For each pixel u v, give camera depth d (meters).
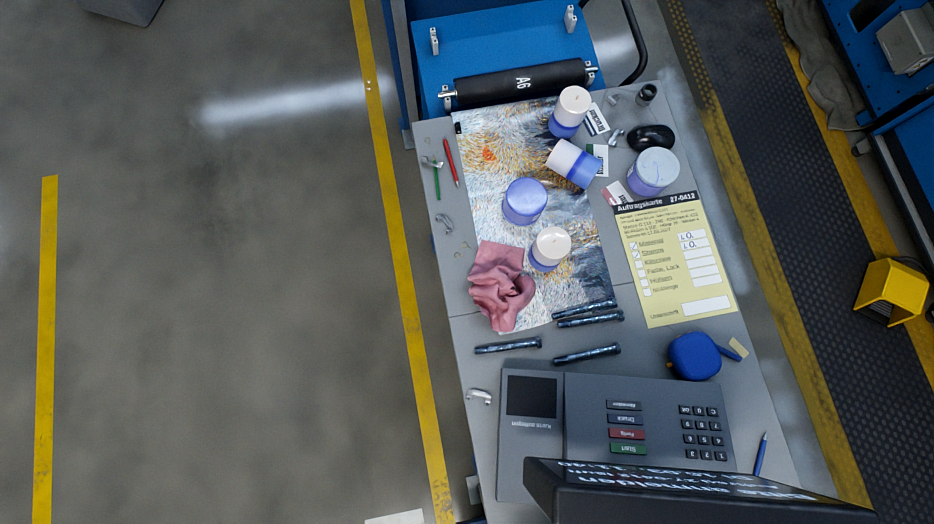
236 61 2.384
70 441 1.931
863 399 1.958
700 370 1.034
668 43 2.403
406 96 1.904
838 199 2.182
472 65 1.496
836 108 2.250
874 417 1.939
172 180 2.221
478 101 1.404
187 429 1.941
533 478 0.748
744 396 1.057
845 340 2.018
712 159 2.240
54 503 1.872
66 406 1.965
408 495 1.876
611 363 1.076
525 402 1.015
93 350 2.023
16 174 2.231
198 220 2.170
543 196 1.095
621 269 1.131
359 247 2.135
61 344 2.030
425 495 1.875
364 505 1.867
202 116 2.306
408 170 2.230
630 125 1.228
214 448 1.922
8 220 2.173
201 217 2.174
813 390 1.968
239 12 2.459
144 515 1.860
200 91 2.341
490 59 1.501
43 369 2.003
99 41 2.417
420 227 2.158
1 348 2.026
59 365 2.007
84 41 2.417
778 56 2.375
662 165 1.114
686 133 2.274
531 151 1.209
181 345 2.027
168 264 2.118
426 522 1.851
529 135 1.221
